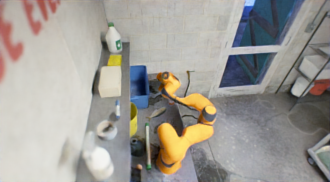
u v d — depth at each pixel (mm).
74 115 854
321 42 2578
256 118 2802
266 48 2514
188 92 2912
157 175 1307
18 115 478
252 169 2234
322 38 2524
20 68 501
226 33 2260
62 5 819
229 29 2228
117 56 1404
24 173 483
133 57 2314
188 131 1131
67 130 766
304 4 2137
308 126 2716
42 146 575
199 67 2581
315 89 2860
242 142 2498
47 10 678
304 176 2188
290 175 2192
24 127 498
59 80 730
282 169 2242
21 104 493
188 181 1283
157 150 1446
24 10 537
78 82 942
